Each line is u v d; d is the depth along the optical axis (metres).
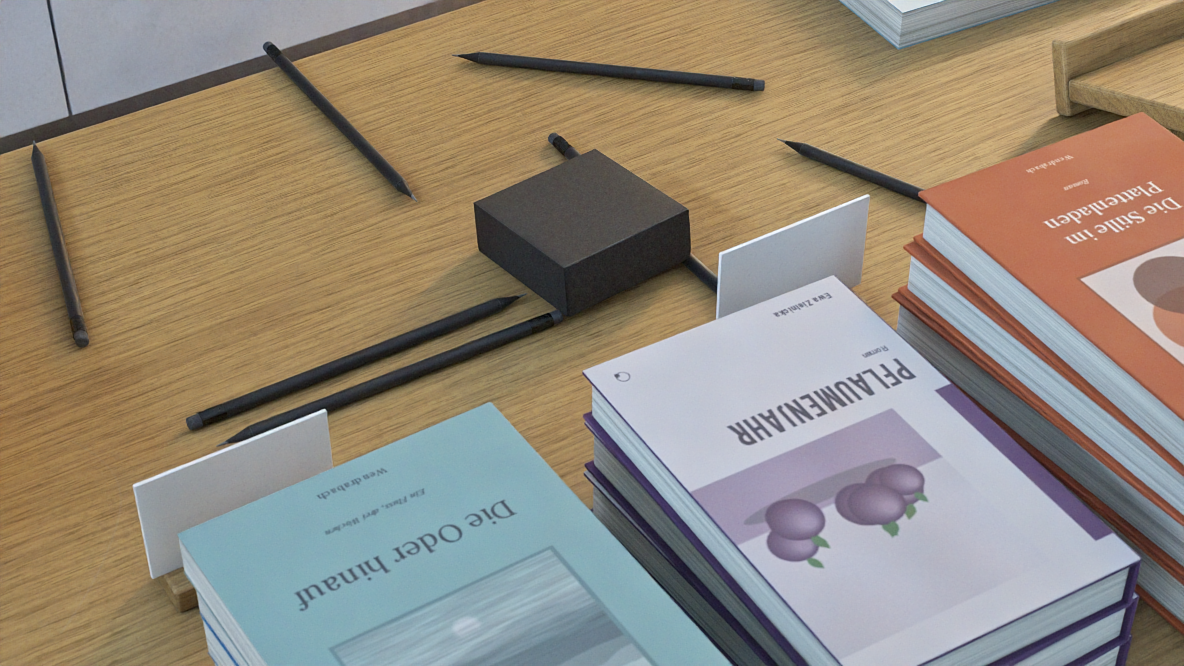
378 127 1.199
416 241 1.116
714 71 1.244
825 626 0.791
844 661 0.777
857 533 0.829
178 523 0.896
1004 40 1.270
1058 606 0.812
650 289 1.084
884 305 1.073
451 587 0.801
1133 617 0.849
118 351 1.046
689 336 0.923
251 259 1.104
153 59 2.420
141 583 0.923
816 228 1.020
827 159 1.164
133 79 2.420
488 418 0.876
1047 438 0.935
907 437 0.872
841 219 1.026
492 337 1.043
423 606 0.794
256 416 1.008
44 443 0.994
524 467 0.853
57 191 1.151
